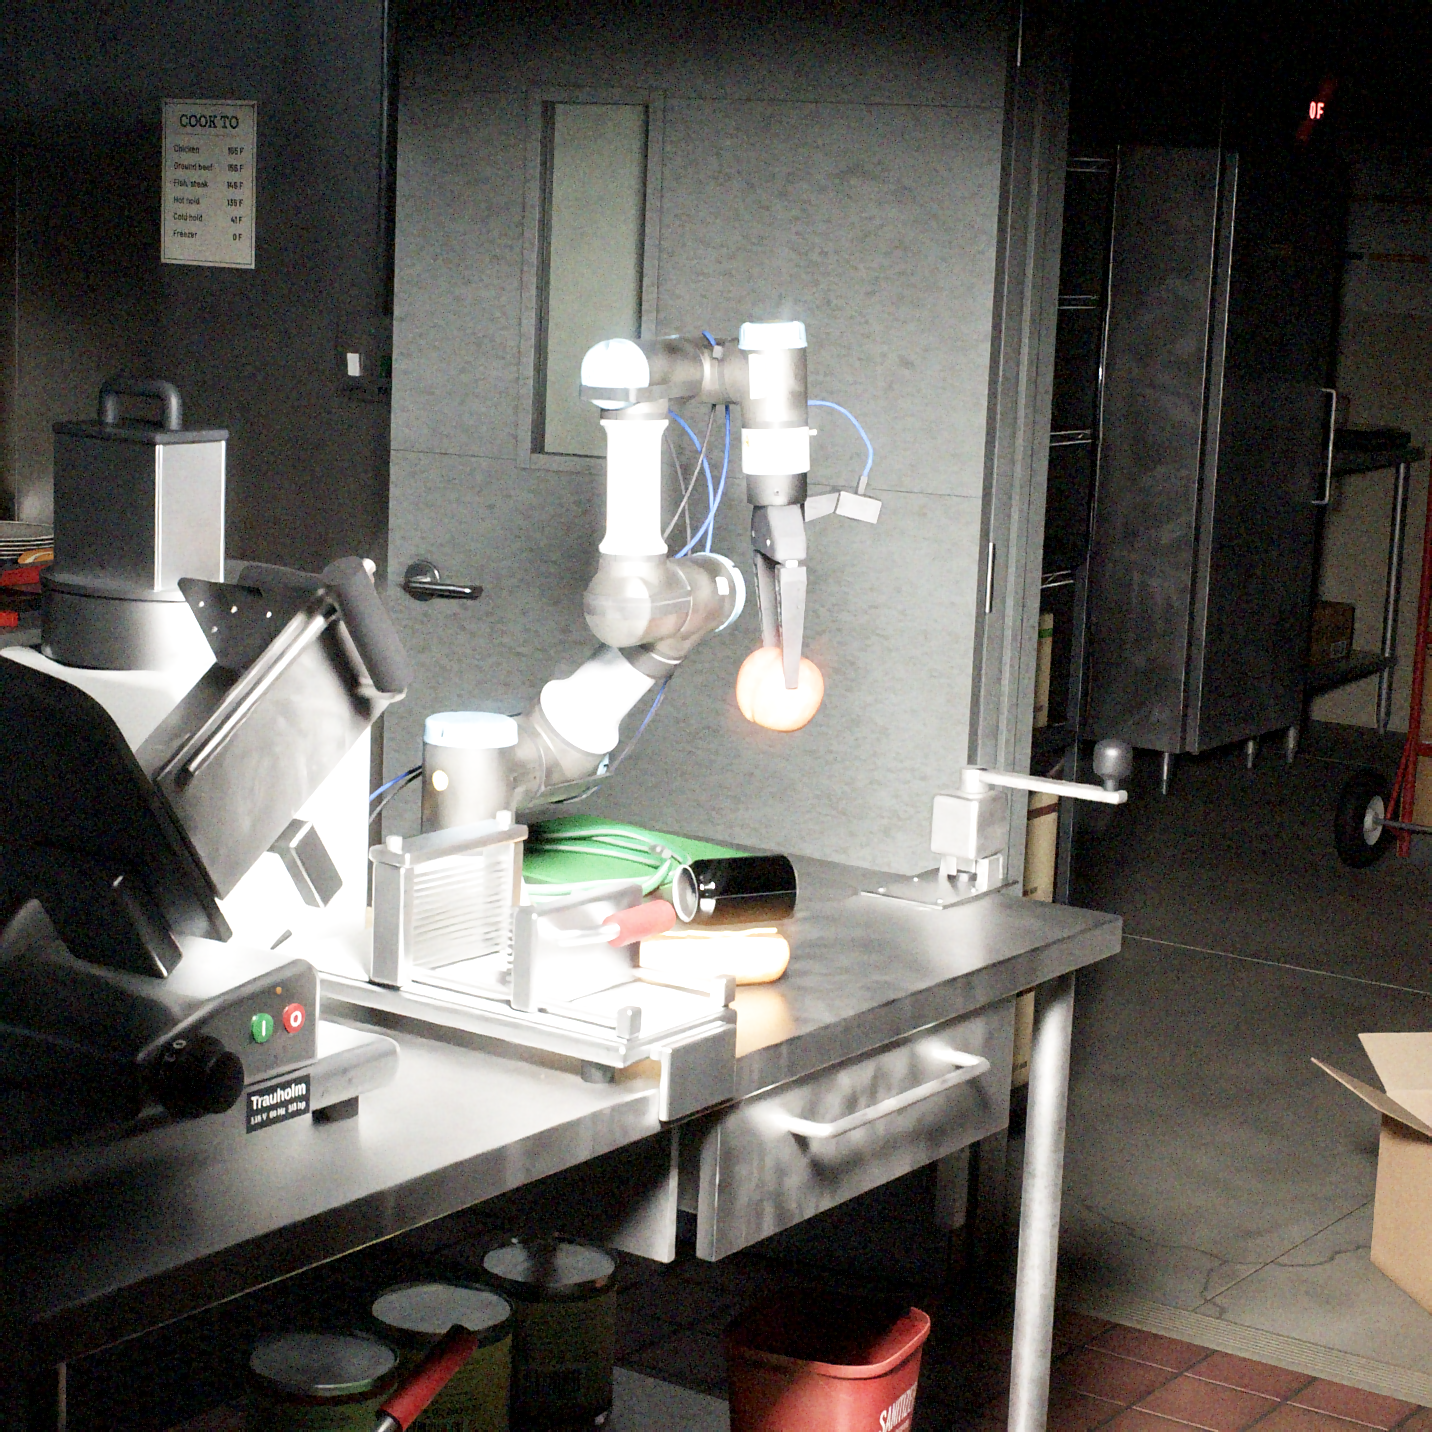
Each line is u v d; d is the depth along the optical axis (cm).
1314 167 854.9
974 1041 301.9
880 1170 290.0
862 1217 467.7
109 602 273.5
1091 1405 424.7
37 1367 200.3
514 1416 345.5
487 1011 261.7
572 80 459.3
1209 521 832.3
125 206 541.7
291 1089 234.1
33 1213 219.2
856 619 454.2
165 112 533.0
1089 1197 512.0
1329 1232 499.7
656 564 284.4
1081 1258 482.7
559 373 492.1
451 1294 338.7
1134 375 839.4
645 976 269.1
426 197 471.5
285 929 281.1
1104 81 834.0
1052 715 857.3
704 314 456.5
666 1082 254.8
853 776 458.0
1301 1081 584.1
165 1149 223.7
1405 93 946.1
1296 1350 446.8
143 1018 224.9
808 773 460.7
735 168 451.3
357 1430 313.6
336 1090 238.5
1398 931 707.0
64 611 276.4
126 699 273.4
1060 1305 461.6
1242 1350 446.1
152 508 272.6
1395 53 946.4
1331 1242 494.9
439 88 468.0
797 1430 323.9
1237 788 868.6
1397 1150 476.6
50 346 556.5
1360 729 973.4
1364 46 951.8
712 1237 267.9
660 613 284.4
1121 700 853.6
